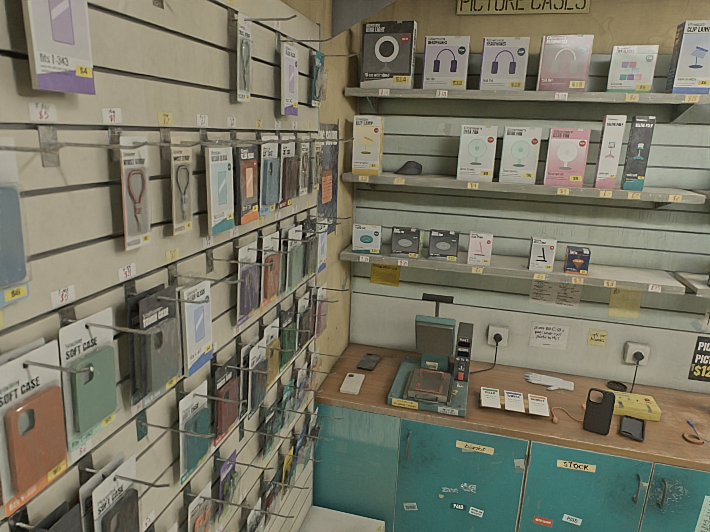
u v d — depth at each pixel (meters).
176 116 0.922
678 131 1.923
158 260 0.913
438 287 2.316
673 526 1.758
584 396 2.075
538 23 1.970
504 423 1.857
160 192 0.899
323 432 2.031
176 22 0.894
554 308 2.206
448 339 1.962
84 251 0.739
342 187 2.115
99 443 0.824
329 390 2.043
